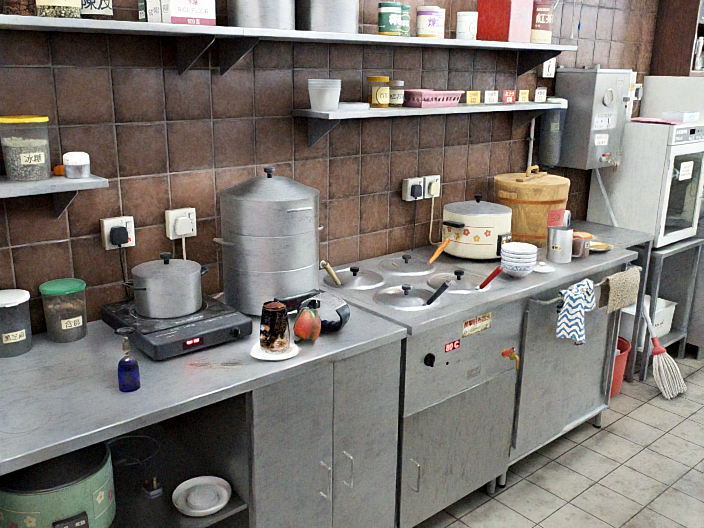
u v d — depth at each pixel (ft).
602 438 9.841
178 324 5.937
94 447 5.467
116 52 6.137
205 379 5.364
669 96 12.125
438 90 8.706
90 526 5.206
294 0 6.529
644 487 8.700
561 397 9.050
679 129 10.705
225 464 6.039
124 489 6.007
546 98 10.279
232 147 7.131
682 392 11.108
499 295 7.448
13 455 4.292
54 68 5.826
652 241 11.159
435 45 8.017
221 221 6.693
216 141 6.994
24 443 4.428
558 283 8.115
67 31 5.752
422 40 7.449
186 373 5.462
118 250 6.558
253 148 7.302
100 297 6.544
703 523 8.025
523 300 7.931
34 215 5.981
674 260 12.491
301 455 6.018
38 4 5.042
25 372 5.438
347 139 8.134
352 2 6.823
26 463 4.331
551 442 9.715
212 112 6.898
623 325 11.895
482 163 9.906
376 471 6.752
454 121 9.310
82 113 6.058
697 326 12.375
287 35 6.311
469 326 7.239
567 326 8.025
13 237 5.907
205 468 6.337
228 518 6.183
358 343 6.103
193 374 5.447
